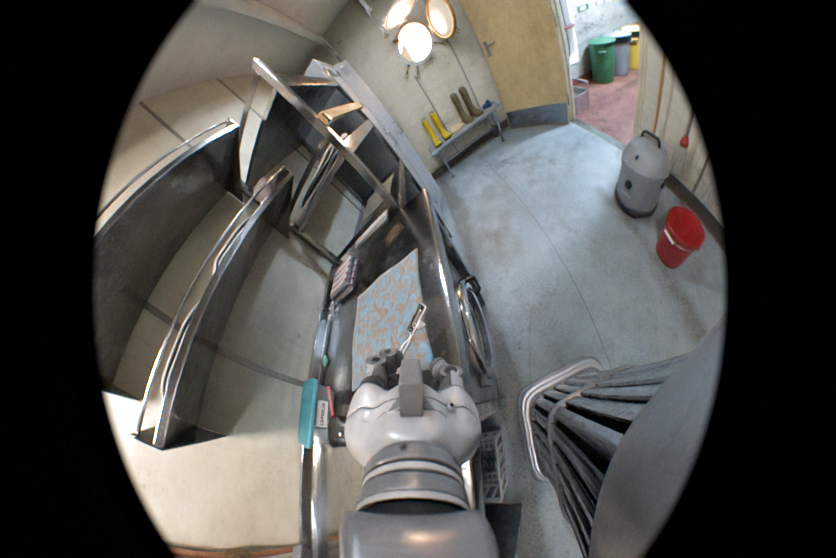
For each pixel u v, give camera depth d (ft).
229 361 1.126
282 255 2.138
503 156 5.344
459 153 7.116
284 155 2.401
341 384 1.654
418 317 1.286
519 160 4.707
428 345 1.127
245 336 1.376
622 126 1.818
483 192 5.417
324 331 2.335
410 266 1.594
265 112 1.091
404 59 4.103
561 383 1.676
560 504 0.573
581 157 2.934
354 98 2.986
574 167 3.074
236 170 1.303
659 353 0.865
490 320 3.733
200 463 0.492
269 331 1.668
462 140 6.635
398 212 2.264
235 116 1.548
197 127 0.906
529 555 1.050
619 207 1.944
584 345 2.062
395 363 0.616
